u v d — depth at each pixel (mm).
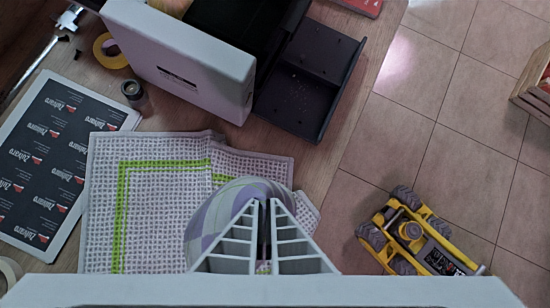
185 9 506
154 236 576
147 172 605
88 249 563
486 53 1813
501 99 1746
